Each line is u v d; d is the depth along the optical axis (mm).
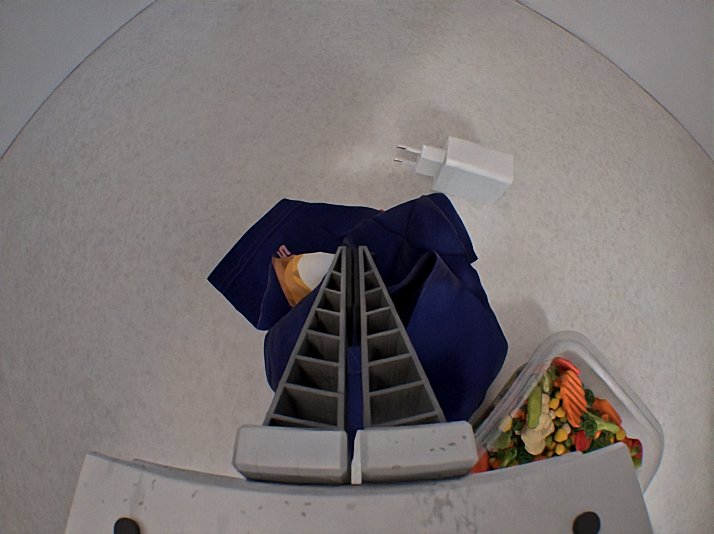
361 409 217
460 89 309
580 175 289
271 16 335
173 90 297
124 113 289
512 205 274
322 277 161
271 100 294
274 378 180
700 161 325
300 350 94
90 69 314
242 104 292
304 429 70
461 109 301
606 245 270
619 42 322
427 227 235
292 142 281
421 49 324
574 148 299
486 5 367
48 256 243
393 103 298
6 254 240
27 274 236
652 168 305
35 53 237
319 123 288
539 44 348
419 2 355
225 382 226
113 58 318
